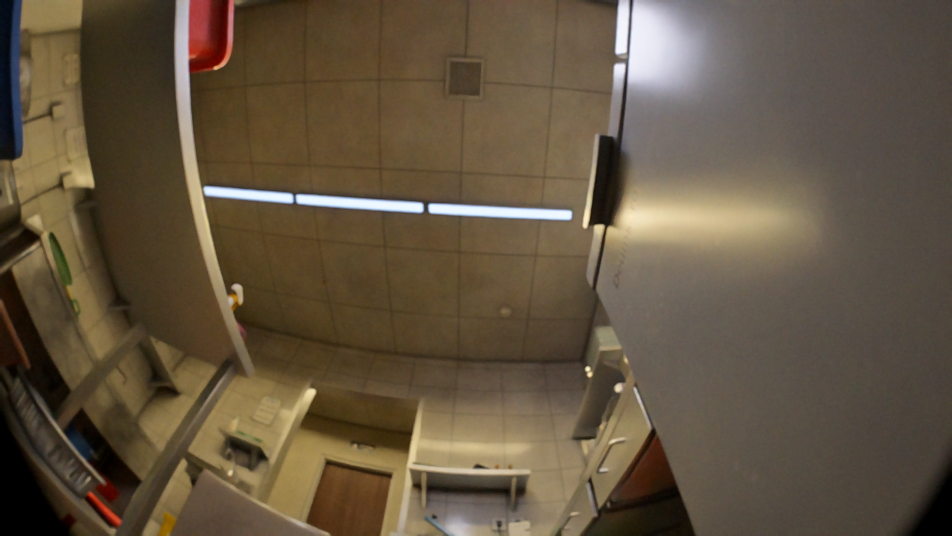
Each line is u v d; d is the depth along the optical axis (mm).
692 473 259
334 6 2035
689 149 373
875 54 112
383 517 2340
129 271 623
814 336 160
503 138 2331
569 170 2401
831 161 163
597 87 2226
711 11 308
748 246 257
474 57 2167
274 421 1949
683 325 353
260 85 2178
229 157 2341
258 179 2401
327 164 2373
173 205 557
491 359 2929
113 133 499
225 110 2222
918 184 85
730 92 289
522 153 2363
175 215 564
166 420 1509
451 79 2206
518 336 2845
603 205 668
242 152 2331
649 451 626
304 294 2727
